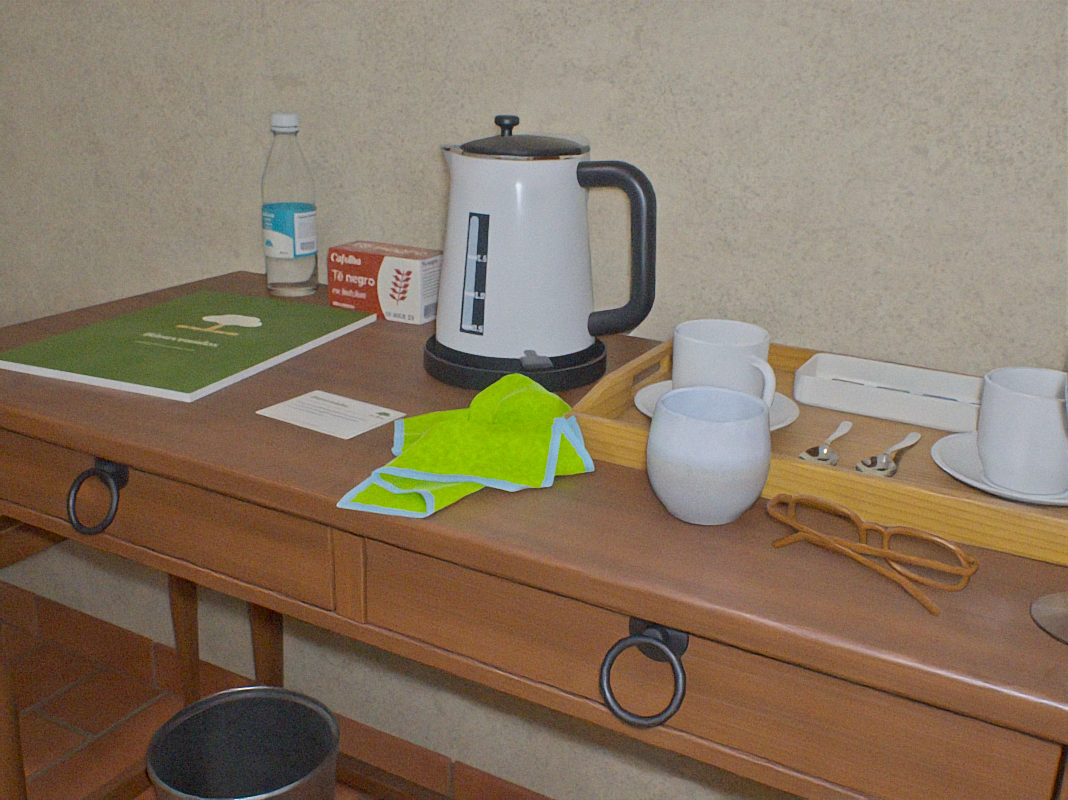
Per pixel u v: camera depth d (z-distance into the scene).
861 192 1.056
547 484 0.791
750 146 1.097
